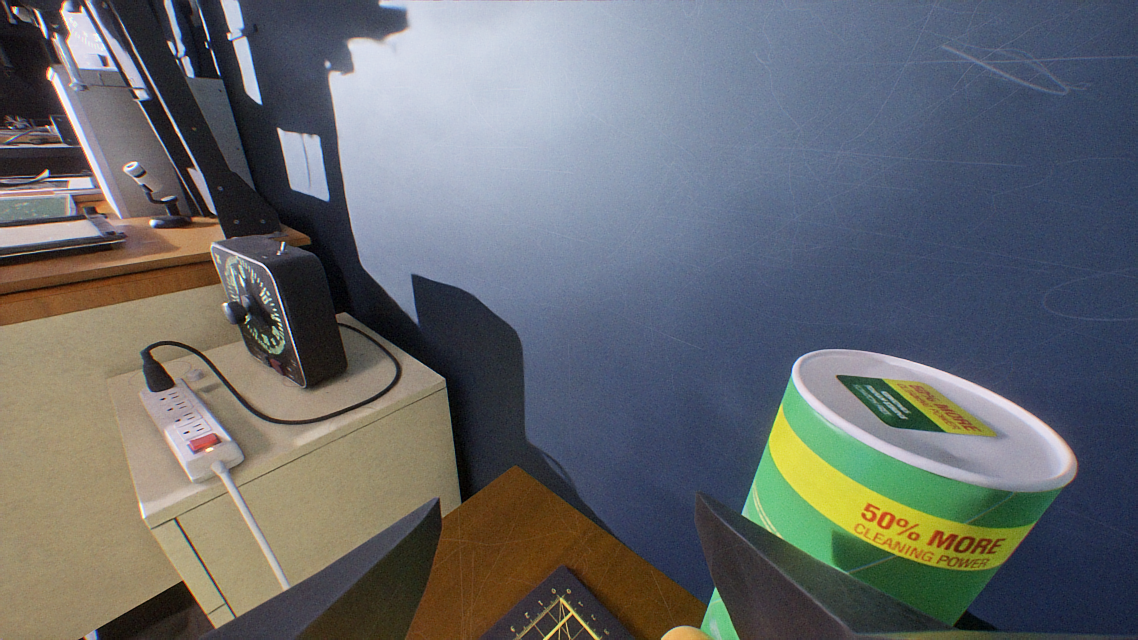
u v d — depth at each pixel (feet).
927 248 0.838
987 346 0.826
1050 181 0.701
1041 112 0.683
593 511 1.930
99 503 2.326
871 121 0.830
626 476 1.691
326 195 2.768
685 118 1.068
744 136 0.992
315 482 1.855
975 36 0.703
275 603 0.230
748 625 0.291
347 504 2.025
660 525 1.654
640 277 1.324
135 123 3.029
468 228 1.842
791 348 1.084
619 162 1.237
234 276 1.892
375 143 2.128
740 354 1.185
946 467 0.303
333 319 2.056
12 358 1.913
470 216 1.804
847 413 0.373
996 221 0.760
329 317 2.036
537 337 1.774
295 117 2.685
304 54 2.320
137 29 2.095
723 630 0.530
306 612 0.222
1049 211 0.713
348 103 2.175
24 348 1.931
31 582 2.209
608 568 0.838
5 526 2.067
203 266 2.382
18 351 1.920
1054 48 0.653
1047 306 0.752
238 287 2.055
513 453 2.247
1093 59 0.632
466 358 2.242
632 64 1.113
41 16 2.034
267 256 1.872
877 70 0.799
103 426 2.235
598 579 0.816
